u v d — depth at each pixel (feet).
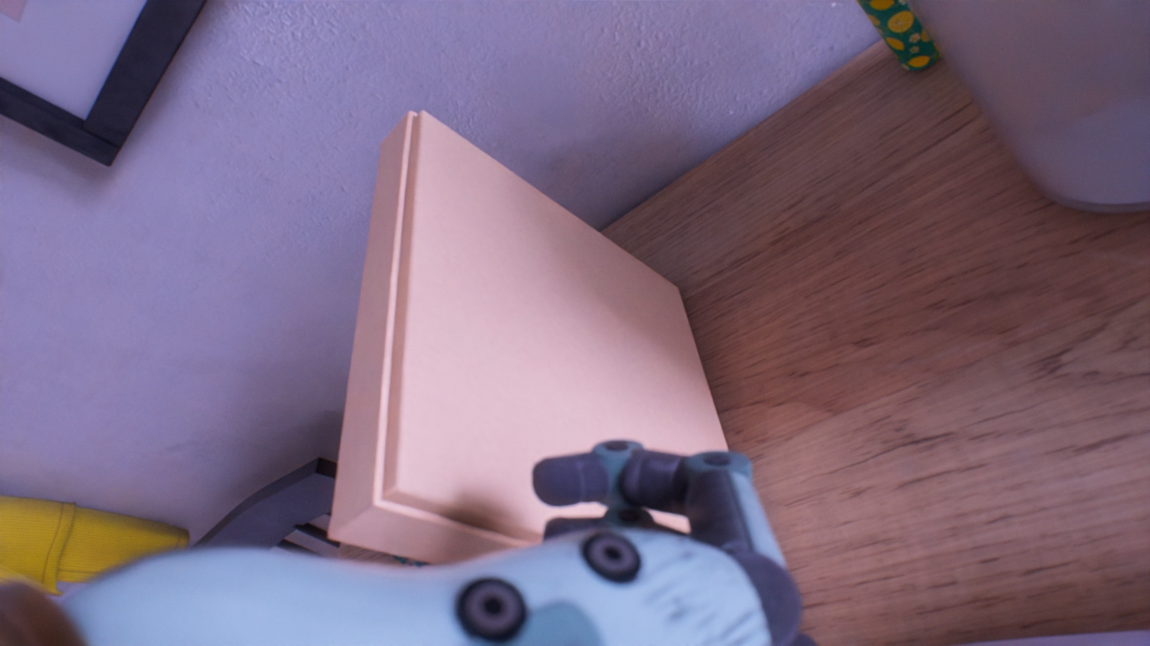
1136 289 0.814
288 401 2.467
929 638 0.818
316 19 1.300
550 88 1.438
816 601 0.934
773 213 1.302
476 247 0.917
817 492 1.001
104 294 1.951
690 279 1.391
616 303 1.134
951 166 1.067
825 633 0.908
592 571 0.269
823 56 1.391
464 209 0.950
